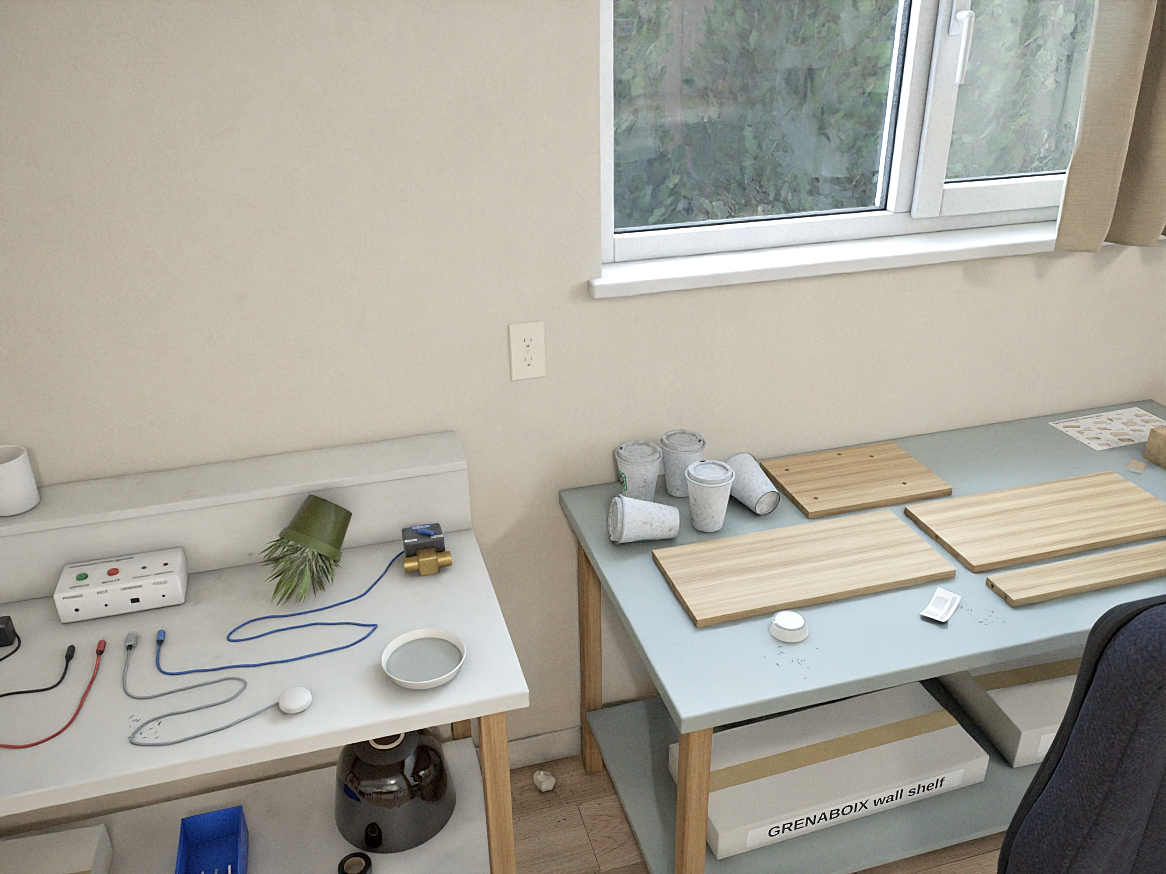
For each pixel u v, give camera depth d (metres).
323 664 1.466
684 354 1.942
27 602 1.621
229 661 1.476
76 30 1.422
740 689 1.431
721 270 1.852
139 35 1.447
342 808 1.835
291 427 1.775
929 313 2.068
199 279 1.620
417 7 1.537
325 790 1.968
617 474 2.019
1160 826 1.176
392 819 1.800
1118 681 1.076
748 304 1.935
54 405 1.640
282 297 1.671
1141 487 1.956
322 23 1.509
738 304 1.928
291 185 1.597
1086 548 1.748
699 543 1.763
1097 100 1.792
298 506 1.694
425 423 1.847
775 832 1.819
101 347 1.622
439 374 1.813
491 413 1.877
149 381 1.668
